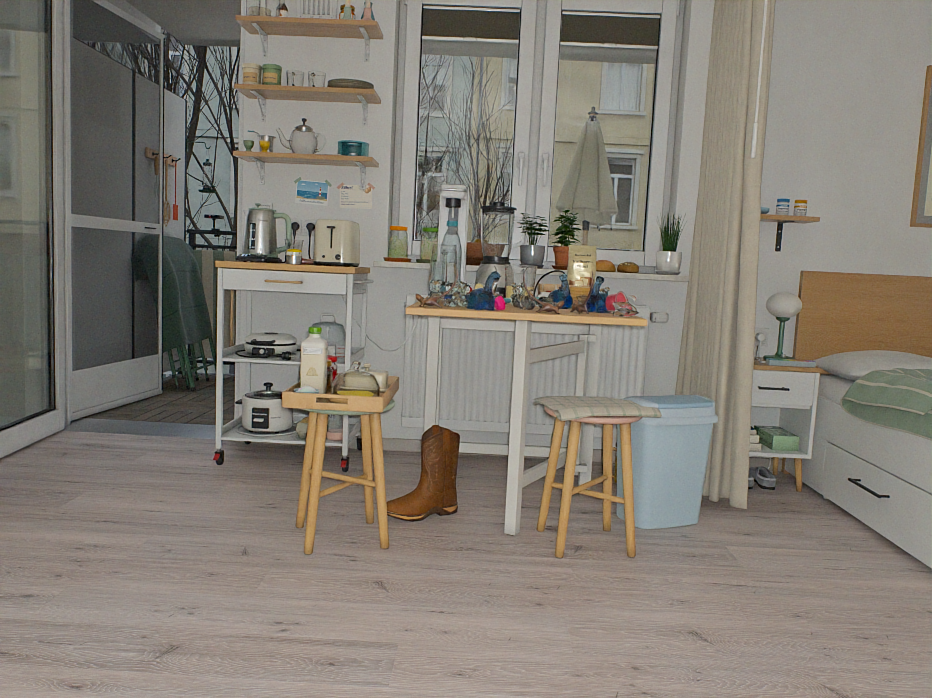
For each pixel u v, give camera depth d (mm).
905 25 3297
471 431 3547
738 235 2751
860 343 3394
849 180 3376
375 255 3470
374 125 3407
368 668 1634
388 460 3374
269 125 3419
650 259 3535
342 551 2288
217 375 3102
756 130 2653
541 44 3464
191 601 1908
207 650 1675
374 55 3373
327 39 3371
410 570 2171
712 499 2849
